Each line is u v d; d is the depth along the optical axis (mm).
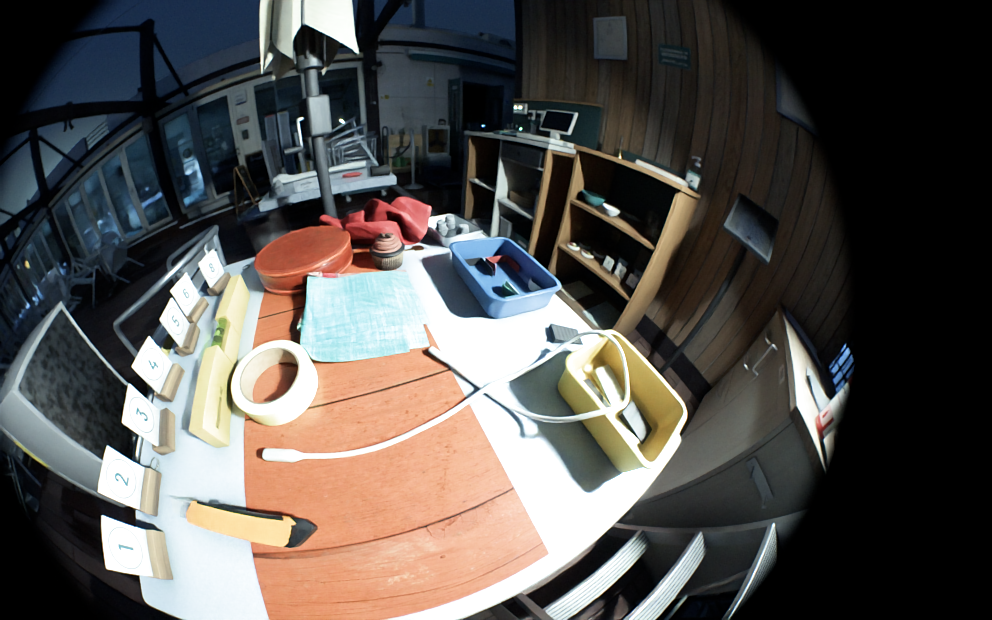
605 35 559
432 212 2701
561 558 116
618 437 163
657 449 142
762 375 219
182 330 295
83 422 261
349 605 97
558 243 1263
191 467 171
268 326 346
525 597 336
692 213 645
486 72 3610
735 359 532
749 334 441
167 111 2021
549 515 152
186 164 5796
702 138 444
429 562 132
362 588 111
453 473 195
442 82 3632
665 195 775
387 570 126
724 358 602
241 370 248
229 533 115
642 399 213
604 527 126
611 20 437
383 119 3896
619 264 960
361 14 2220
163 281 510
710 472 220
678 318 914
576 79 980
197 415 178
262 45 353
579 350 235
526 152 1231
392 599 105
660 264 774
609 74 743
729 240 505
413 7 3413
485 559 130
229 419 224
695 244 721
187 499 141
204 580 77
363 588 112
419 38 2865
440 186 3572
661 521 321
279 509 160
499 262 458
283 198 1002
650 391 202
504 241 453
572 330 319
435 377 278
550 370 276
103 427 359
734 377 442
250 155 3408
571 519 143
